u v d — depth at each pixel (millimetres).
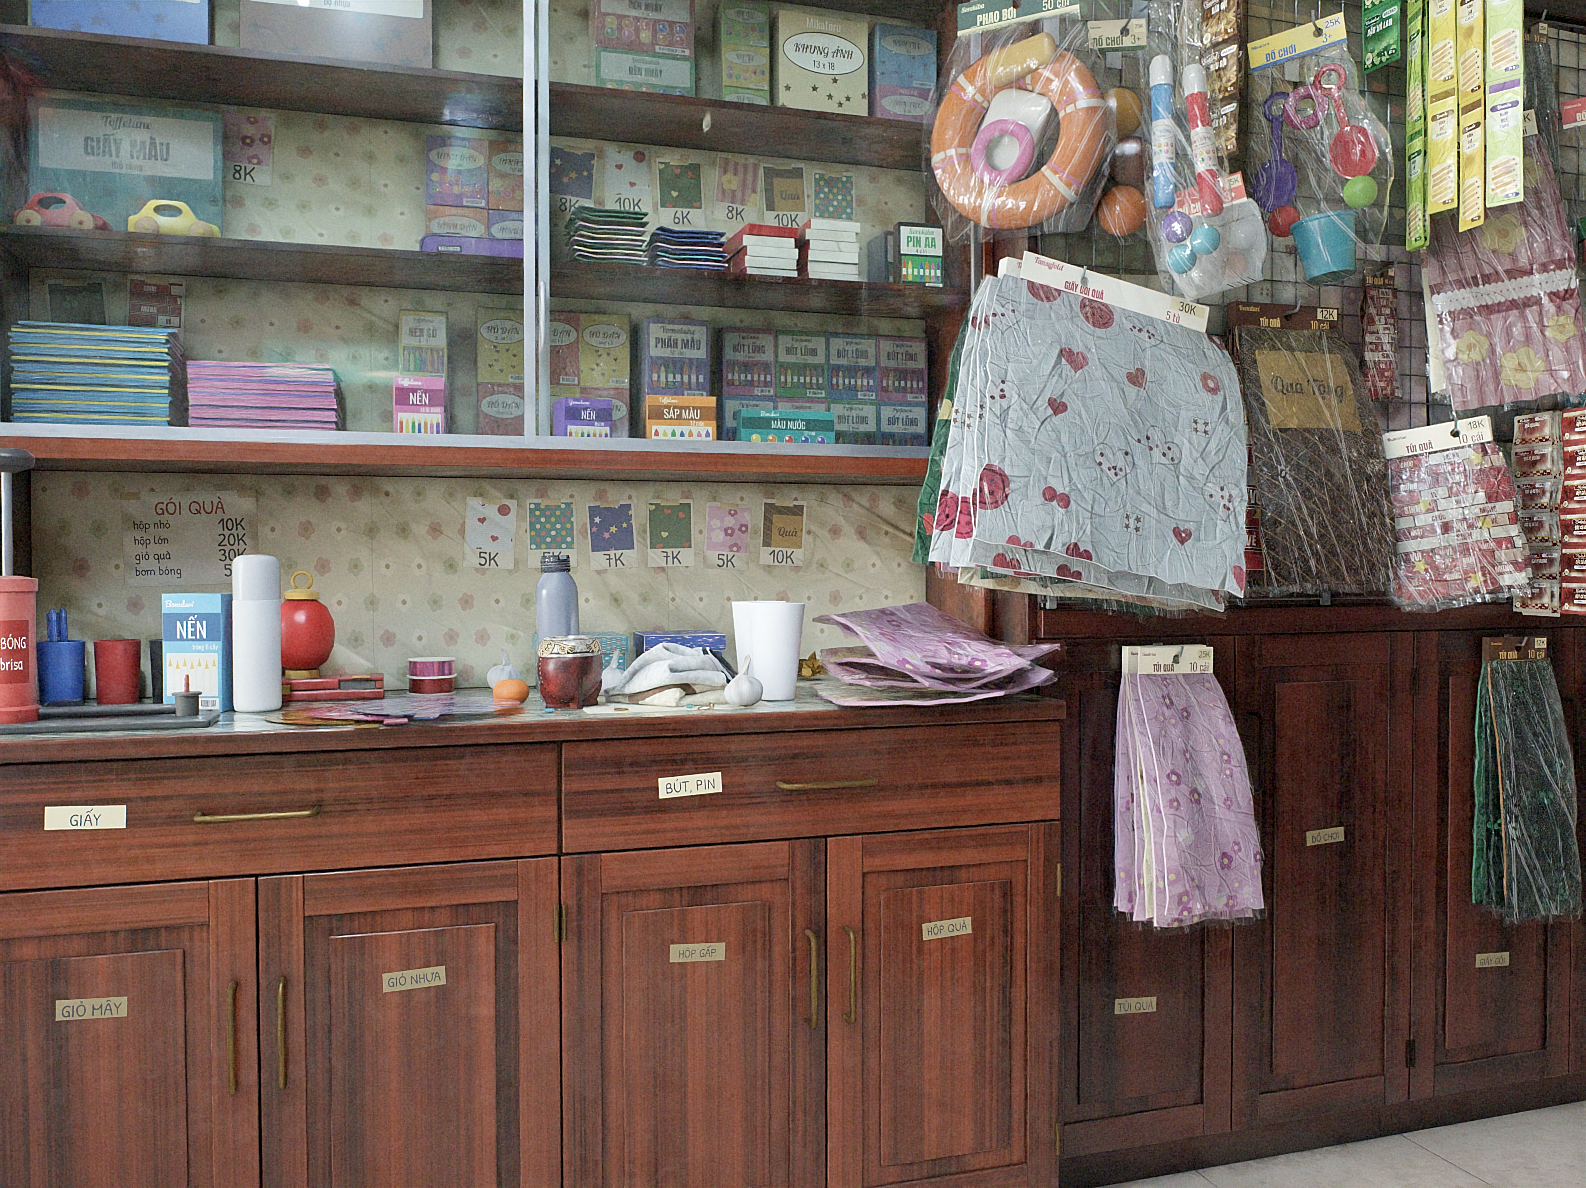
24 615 1615
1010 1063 1968
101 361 1842
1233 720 2078
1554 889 2296
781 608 1949
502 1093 1734
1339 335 2196
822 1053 1866
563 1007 1751
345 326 2110
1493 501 2120
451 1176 1710
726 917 1821
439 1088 1704
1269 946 2232
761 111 2101
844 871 1872
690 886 1809
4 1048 1546
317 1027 1661
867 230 2386
